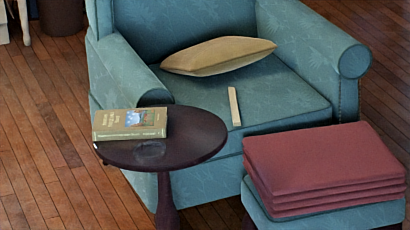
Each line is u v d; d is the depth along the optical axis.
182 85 3.838
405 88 4.760
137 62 3.577
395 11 5.531
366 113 4.574
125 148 3.105
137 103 3.394
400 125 4.465
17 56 5.295
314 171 3.311
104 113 3.237
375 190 3.313
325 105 3.671
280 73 3.894
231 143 3.574
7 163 4.367
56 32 5.471
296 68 3.923
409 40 5.206
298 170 3.316
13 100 4.869
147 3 3.977
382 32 5.308
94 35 3.806
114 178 4.216
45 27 5.485
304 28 3.817
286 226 3.293
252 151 3.426
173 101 3.437
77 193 4.132
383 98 4.687
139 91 3.416
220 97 3.737
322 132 3.514
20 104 4.830
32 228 3.935
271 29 4.060
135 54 3.653
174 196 3.581
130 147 3.109
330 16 5.520
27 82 5.027
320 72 3.743
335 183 3.269
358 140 3.463
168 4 4.001
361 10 5.567
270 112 3.640
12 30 5.589
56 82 5.010
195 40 4.090
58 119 4.681
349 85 3.695
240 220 3.906
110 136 3.146
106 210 4.015
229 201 4.023
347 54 3.612
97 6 3.711
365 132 3.506
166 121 3.232
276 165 3.343
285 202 3.264
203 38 4.099
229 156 3.600
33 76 5.082
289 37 3.923
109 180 4.213
